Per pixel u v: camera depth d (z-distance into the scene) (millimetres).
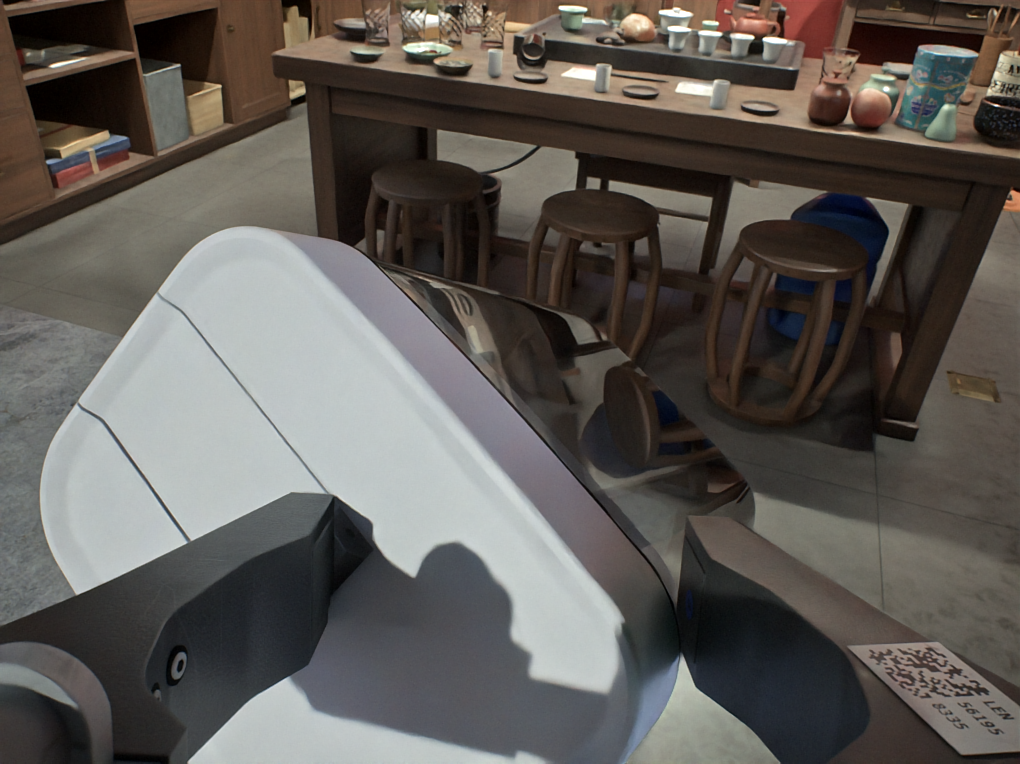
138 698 93
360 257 179
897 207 3390
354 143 2311
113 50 2984
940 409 2116
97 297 2390
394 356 151
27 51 2887
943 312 1824
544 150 3802
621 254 1910
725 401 2042
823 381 2036
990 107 1626
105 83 3089
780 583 131
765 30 2114
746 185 3529
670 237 2996
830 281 1781
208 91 3425
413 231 2485
